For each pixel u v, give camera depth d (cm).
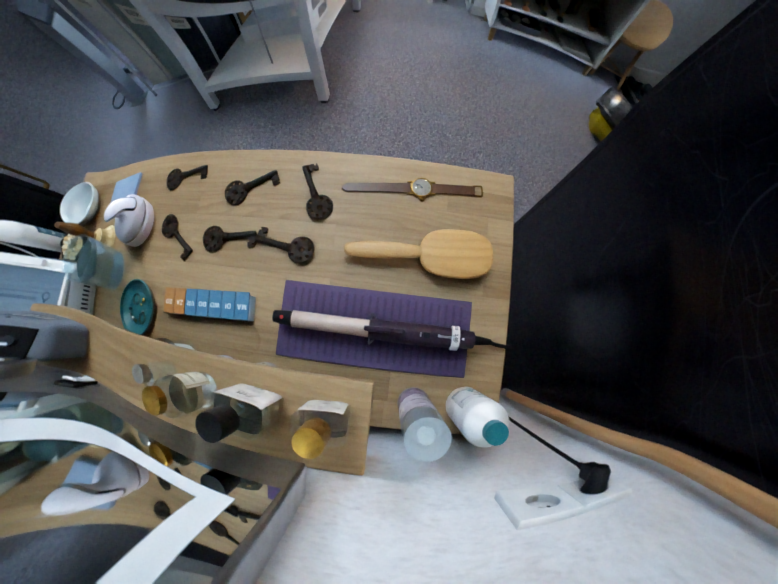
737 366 22.8
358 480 33.6
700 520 19.5
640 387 42.4
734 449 22.6
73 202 52.0
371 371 52.6
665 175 36.7
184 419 34.7
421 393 47.4
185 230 54.9
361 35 147.9
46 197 61.2
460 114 141.2
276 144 137.3
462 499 30.5
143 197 55.8
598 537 17.1
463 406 42.1
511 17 135.7
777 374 20.9
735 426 22.6
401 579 15.3
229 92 141.7
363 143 137.9
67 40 109.8
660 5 112.7
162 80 131.4
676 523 18.6
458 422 41.7
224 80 117.1
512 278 117.7
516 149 139.6
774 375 21.0
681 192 32.5
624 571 14.2
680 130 30.6
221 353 52.3
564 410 68.0
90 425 17.3
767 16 26.0
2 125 138.6
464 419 39.2
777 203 22.0
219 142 137.3
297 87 141.8
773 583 16.6
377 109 140.5
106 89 144.7
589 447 47.2
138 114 141.6
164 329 52.5
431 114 140.7
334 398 35.8
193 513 13.0
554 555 16.0
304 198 56.1
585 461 40.1
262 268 54.4
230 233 54.0
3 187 56.2
